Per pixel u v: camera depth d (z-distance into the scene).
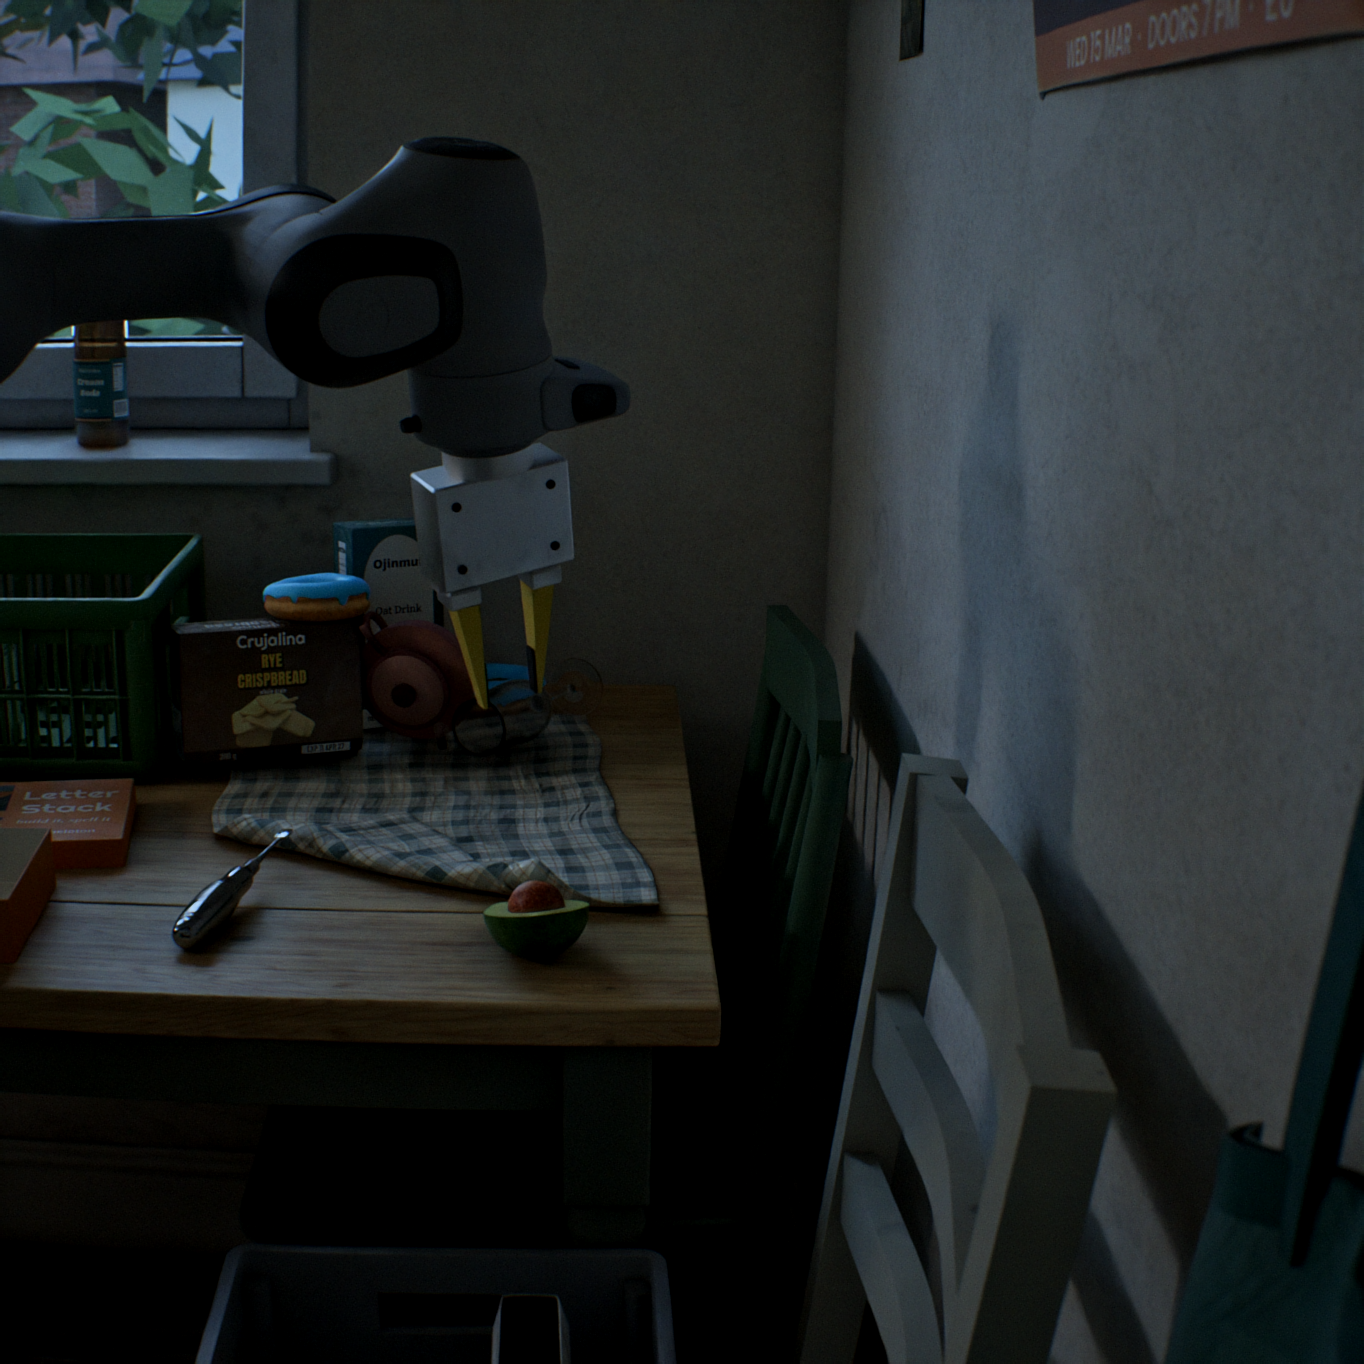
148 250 1.043
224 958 1.247
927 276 1.371
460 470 1.102
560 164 1.846
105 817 1.441
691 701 1.995
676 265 1.878
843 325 1.851
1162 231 0.784
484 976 1.238
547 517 1.139
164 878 1.384
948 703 1.277
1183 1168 0.732
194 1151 2.098
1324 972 0.511
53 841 1.385
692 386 1.910
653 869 1.440
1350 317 0.578
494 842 1.485
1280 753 0.642
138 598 1.553
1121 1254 0.814
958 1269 0.776
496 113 1.830
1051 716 0.983
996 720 1.121
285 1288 1.116
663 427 1.919
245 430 2.059
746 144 1.850
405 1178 1.498
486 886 1.367
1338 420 0.590
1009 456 1.092
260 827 1.447
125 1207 2.105
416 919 1.329
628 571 1.956
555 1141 1.570
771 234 1.874
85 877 1.377
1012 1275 0.690
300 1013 1.192
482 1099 1.274
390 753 1.701
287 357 1.000
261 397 2.039
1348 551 0.582
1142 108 0.810
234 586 1.940
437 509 1.098
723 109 1.840
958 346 1.251
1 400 2.043
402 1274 1.118
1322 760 0.602
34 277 0.937
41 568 1.820
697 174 1.855
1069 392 0.950
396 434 1.908
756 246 1.876
